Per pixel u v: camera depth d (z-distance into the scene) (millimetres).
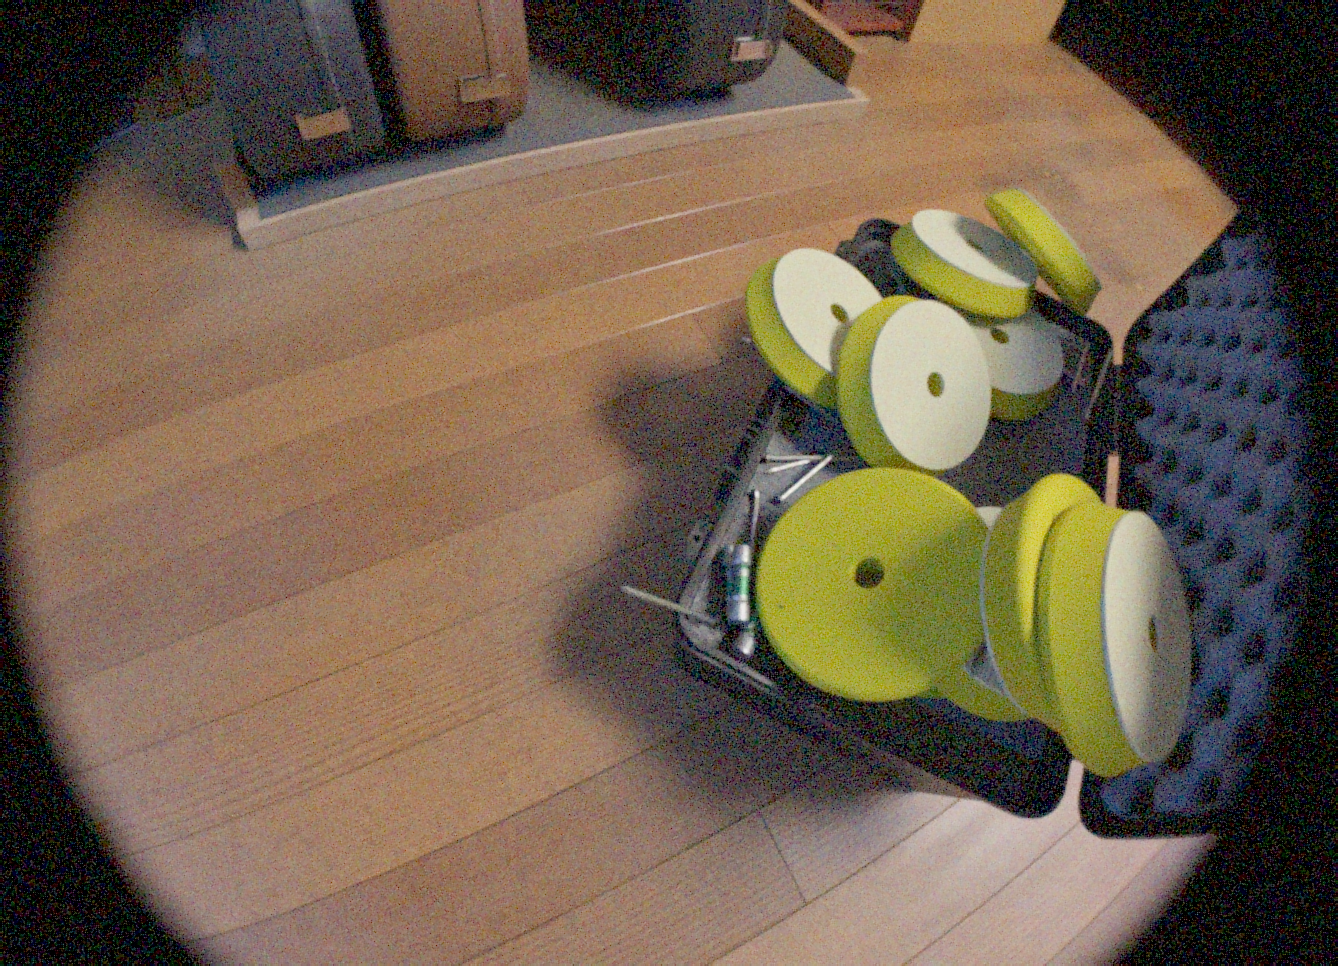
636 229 758
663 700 492
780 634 359
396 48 561
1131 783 318
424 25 556
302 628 487
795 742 487
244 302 644
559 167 795
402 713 466
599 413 620
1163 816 281
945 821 466
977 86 1086
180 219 701
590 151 795
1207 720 283
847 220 814
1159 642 276
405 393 607
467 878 416
